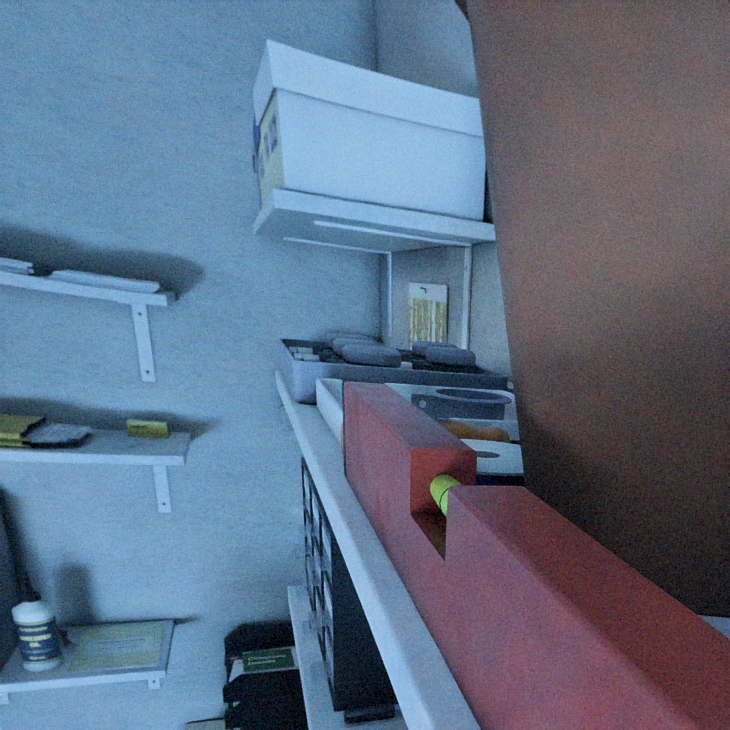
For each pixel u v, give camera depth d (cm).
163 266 147.3
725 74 18.0
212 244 148.8
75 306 144.8
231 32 139.6
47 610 143.9
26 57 133.2
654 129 19.1
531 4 20.0
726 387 21.7
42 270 131.3
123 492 159.4
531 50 20.5
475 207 89.1
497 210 25.1
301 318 159.4
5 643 148.6
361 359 62.5
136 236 144.2
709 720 9.1
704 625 11.9
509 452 39.8
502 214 24.6
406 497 24.4
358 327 164.3
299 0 141.5
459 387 65.4
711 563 24.9
